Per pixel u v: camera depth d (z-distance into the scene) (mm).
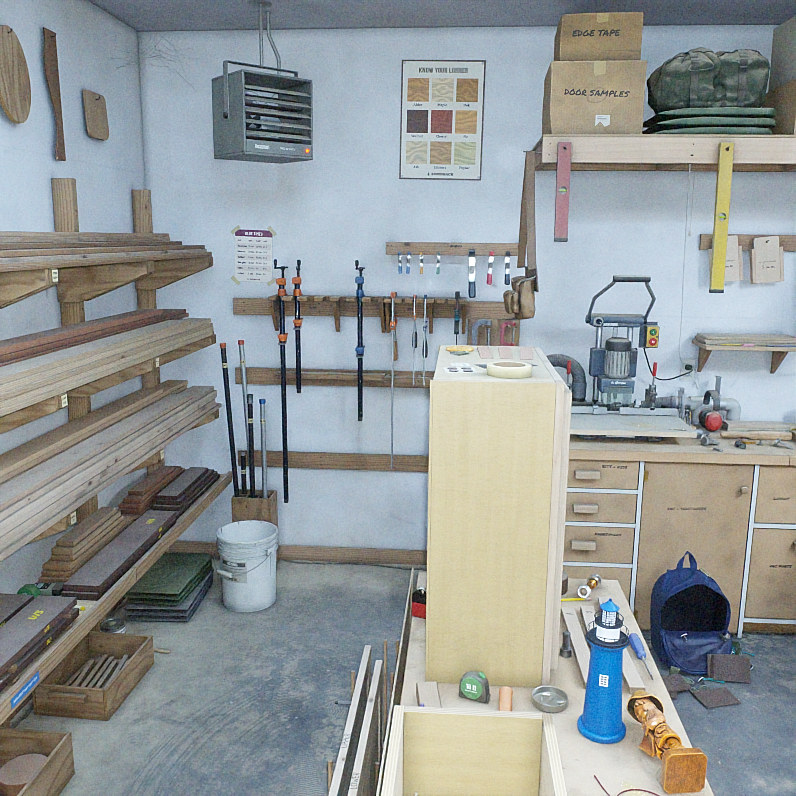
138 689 3160
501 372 1829
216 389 4292
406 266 4080
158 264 3973
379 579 4204
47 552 3207
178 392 4034
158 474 3956
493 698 1875
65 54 3249
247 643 3529
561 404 1780
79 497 2664
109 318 3356
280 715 2999
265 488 4226
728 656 3263
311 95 3543
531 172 3410
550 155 3337
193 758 2744
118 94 3758
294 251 4112
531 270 3482
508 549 1857
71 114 3314
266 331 4207
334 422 4274
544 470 1813
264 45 3925
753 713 3030
